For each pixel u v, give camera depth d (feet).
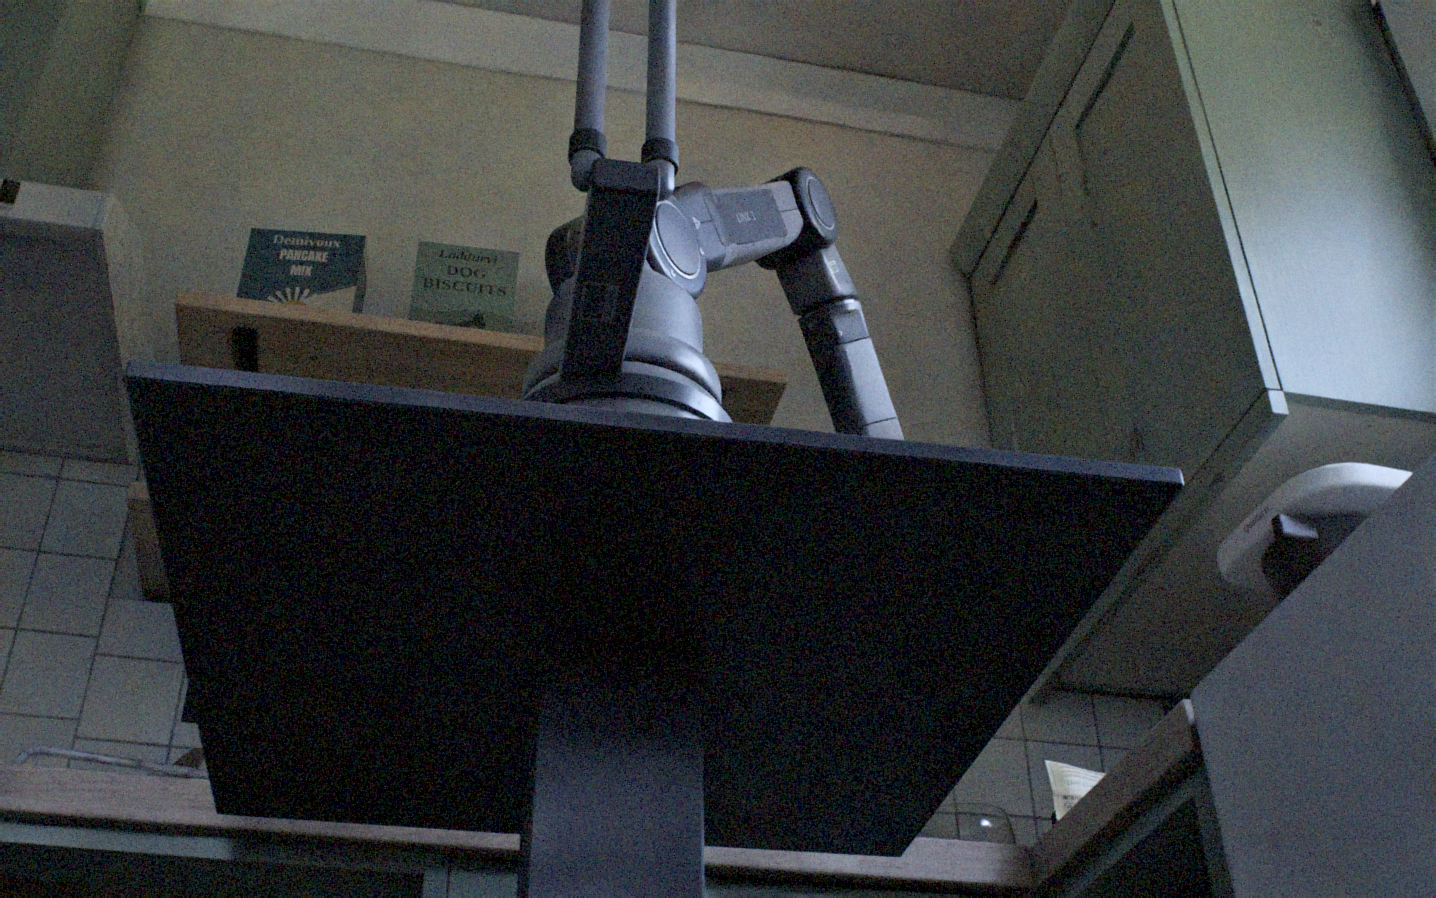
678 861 2.859
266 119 8.035
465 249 7.189
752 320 7.987
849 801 3.757
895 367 8.022
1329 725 2.932
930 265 8.504
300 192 7.805
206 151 7.822
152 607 6.341
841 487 2.647
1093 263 6.824
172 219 7.528
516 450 2.549
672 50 3.212
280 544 2.779
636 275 3.097
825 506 2.695
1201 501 5.649
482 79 8.556
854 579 2.898
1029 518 2.733
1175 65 6.239
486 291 7.071
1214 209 5.778
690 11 8.615
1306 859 2.957
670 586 2.912
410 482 2.622
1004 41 8.807
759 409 6.952
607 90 8.727
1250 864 3.147
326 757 3.525
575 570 2.861
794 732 3.436
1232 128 6.048
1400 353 5.521
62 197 5.552
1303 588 3.068
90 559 6.398
